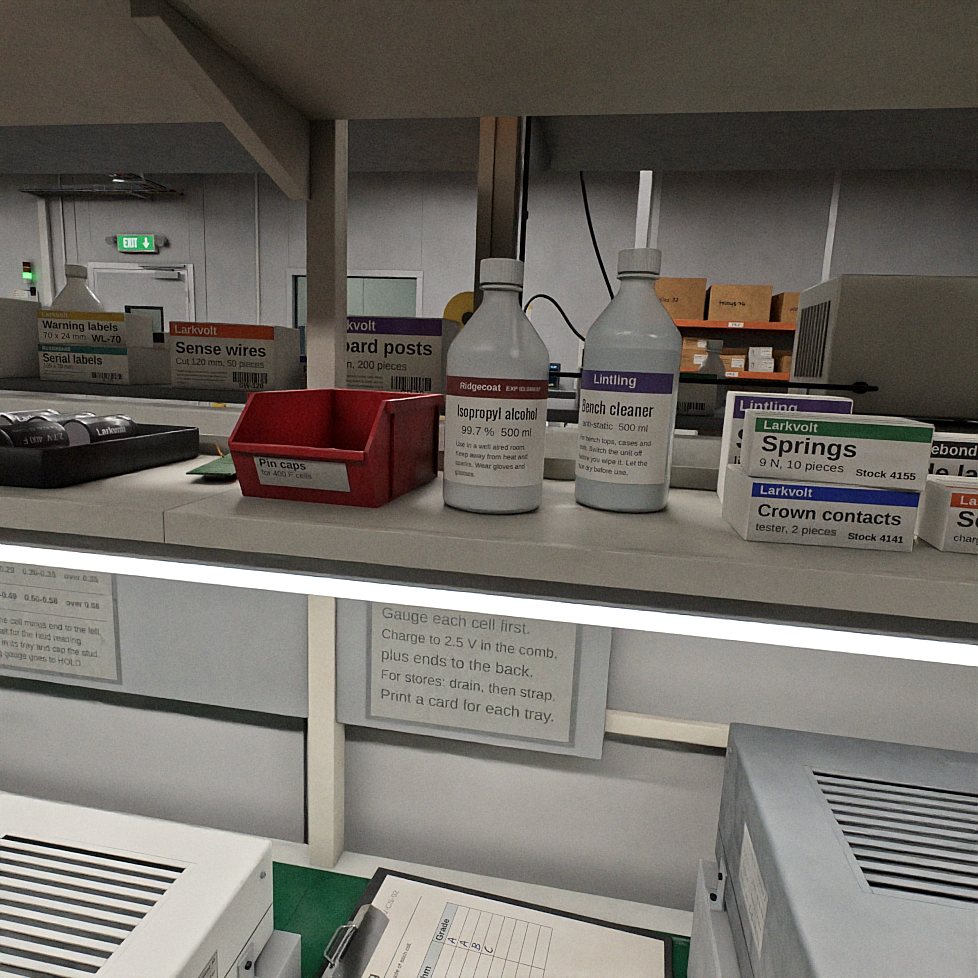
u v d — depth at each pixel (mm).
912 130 786
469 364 445
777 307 4848
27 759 863
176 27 424
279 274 5799
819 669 664
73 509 442
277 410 518
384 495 478
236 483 532
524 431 452
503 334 443
